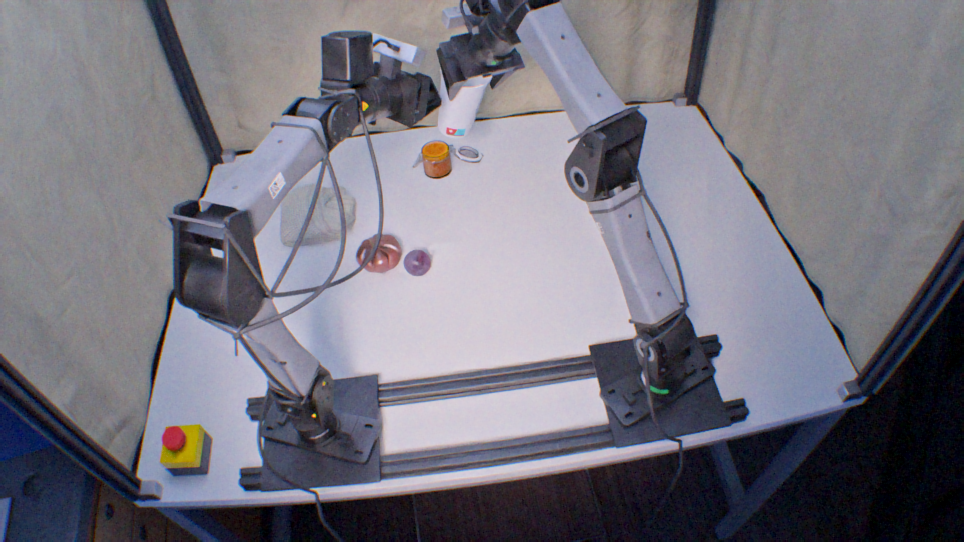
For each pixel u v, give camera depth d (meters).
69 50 0.832
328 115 0.707
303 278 1.173
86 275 0.859
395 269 1.175
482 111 1.495
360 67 0.760
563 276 1.138
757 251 1.152
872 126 0.836
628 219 0.796
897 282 0.818
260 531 1.569
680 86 1.510
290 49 1.298
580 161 0.764
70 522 0.756
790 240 1.156
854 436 1.721
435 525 1.653
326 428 0.856
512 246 1.199
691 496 1.657
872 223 0.867
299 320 1.101
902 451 1.511
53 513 0.779
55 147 0.789
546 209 1.267
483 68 0.904
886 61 0.770
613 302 1.089
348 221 1.243
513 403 0.961
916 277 0.772
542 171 1.353
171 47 1.204
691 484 1.682
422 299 1.120
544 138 1.438
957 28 0.607
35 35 0.734
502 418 0.944
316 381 0.805
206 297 0.581
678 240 1.185
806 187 1.067
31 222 0.719
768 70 1.137
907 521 1.230
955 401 1.255
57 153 0.794
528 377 0.958
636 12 1.338
